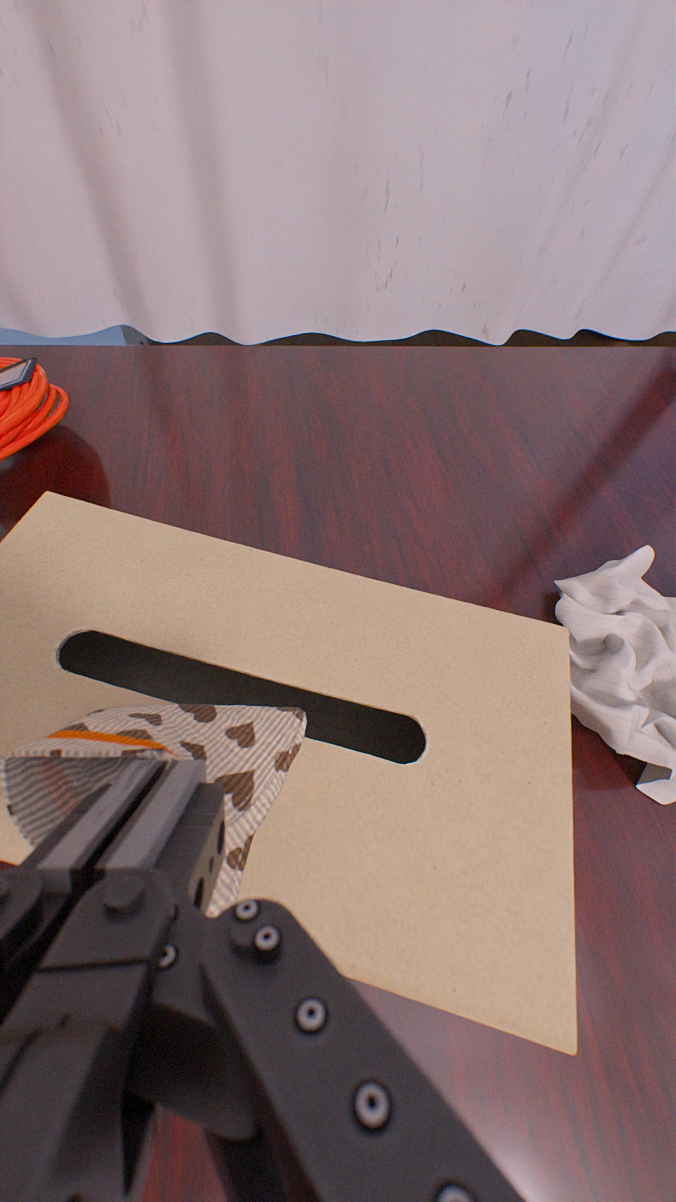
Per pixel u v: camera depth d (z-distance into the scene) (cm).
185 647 17.9
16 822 10.4
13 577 18.9
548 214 39.9
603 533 36.4
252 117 32.4
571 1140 18.3
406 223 39.6
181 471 35.8
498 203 40.4
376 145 34.8
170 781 9.0
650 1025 20.5
